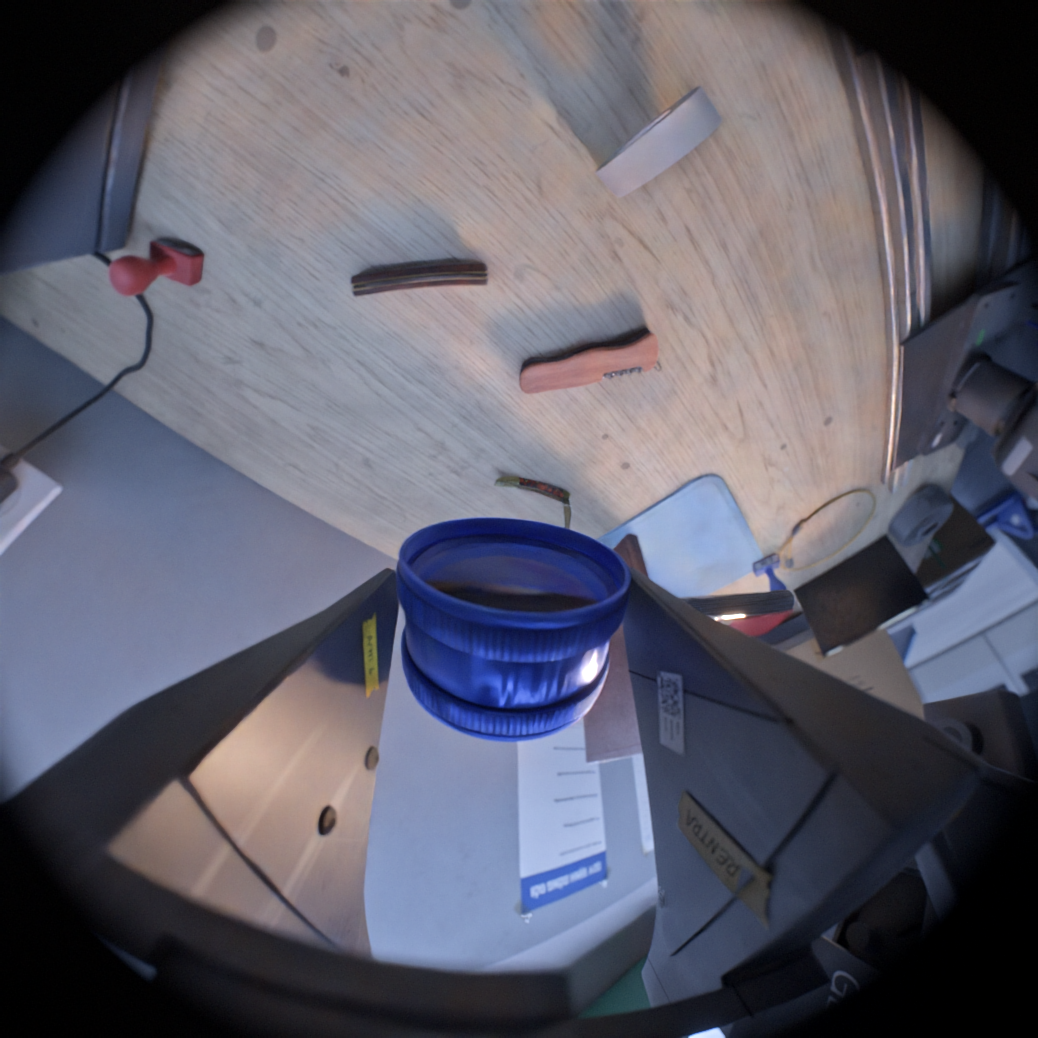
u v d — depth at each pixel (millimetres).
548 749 459
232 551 288
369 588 73
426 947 184
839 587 470
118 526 200
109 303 157
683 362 244
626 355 227
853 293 175
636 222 169
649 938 329
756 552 437
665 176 144
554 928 269
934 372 177
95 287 144
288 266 178
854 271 162
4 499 109
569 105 116
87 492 184
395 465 321
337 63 88
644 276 196
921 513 334
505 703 66
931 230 118
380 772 282
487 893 260
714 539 410
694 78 95
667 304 210
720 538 408
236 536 298
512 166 145
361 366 244
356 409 273
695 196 150
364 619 68
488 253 188
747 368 242
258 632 272
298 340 221
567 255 189
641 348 222
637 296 208
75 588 153
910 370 182
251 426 275
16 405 138
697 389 261
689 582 488
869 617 404
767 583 518
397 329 225
